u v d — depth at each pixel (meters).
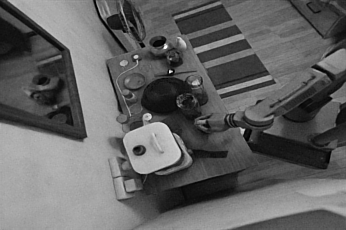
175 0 2.524
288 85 0.601
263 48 2.019
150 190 0.865
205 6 2.382
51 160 0.493
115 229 0.607
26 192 0.405
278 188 0.689
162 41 1.135
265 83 1.864
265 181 1.266
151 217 0.869
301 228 0.237
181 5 2.471
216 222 0.390
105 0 1.636
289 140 1.096
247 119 0.628
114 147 0.831
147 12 2.538
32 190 0.417
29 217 0.395
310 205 0.338
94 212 0.553
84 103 0.767
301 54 1.914
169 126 0.952
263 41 2.051
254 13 2.209
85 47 1.047
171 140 0.661
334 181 0.546
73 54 0.876
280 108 0.602
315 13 1.860
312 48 1.917
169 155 0.642
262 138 1.437
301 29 2.019
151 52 1.098
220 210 0.532
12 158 0.408
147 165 0.644
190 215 0.595
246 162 0.835
